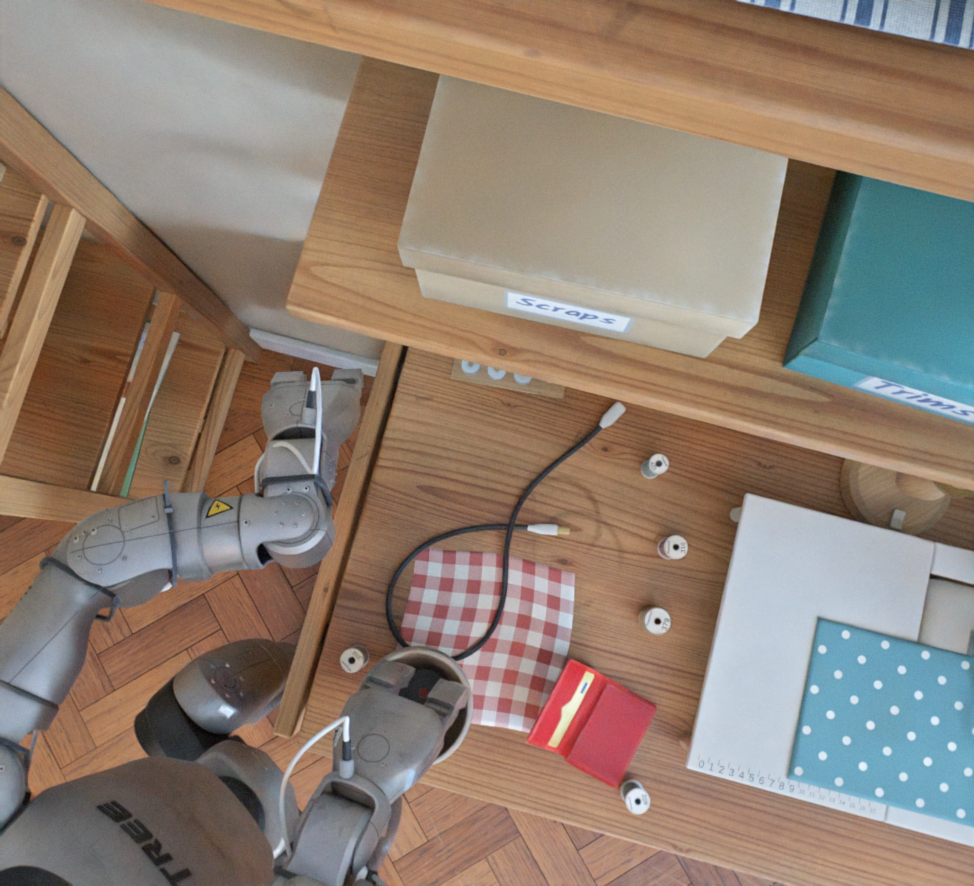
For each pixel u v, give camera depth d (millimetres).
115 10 657
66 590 667
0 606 1725
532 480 1004
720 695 889
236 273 1327
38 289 1005
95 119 876
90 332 1322
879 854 941
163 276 1276
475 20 208
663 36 207
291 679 984
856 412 517
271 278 1303
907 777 875
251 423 1776
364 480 1019
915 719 882
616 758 946
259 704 1081
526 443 1010
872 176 219
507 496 1001
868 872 939
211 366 1671
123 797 674
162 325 1339
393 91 549
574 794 952
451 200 440
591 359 523
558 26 207
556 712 930
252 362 1795
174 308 1354
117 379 1310
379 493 1002
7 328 1002
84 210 1032
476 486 1003
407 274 531
